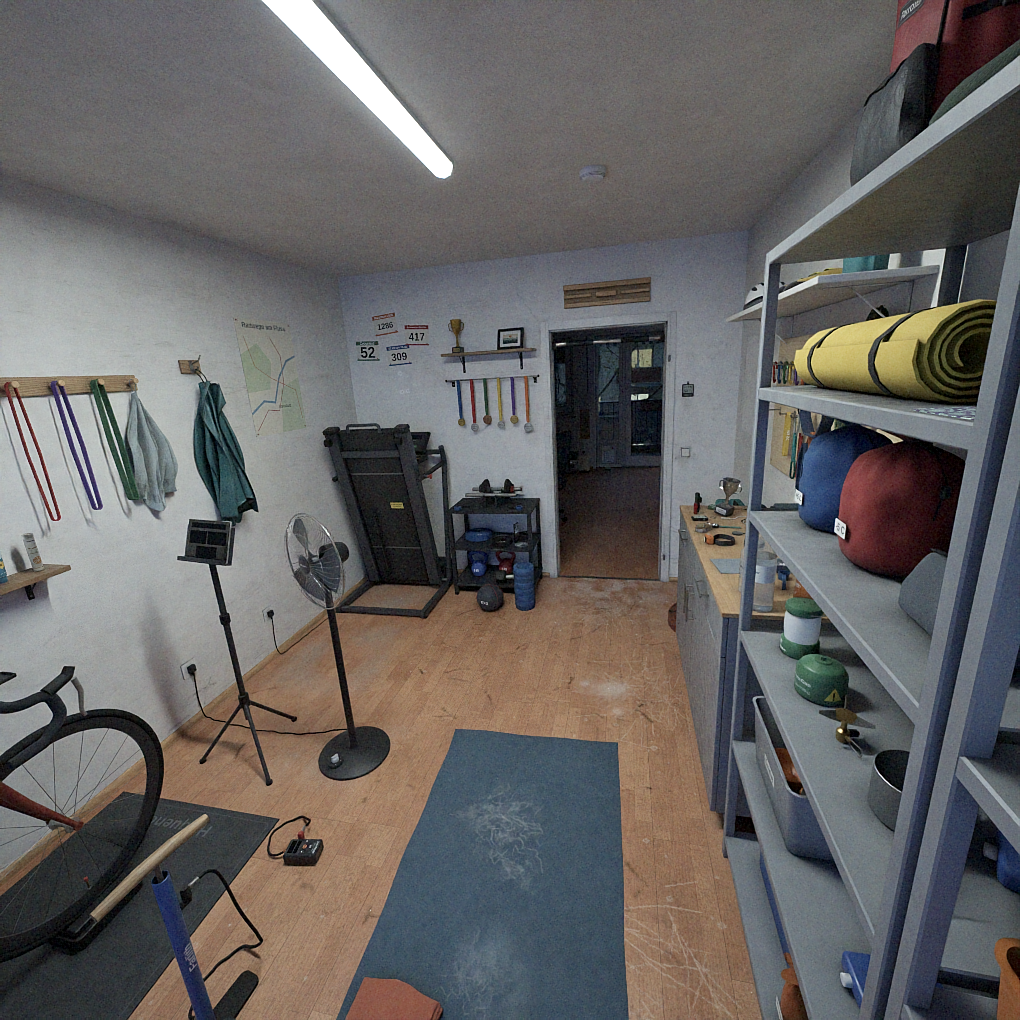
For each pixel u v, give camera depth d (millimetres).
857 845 812
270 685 2853
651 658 2896
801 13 1181
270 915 1613
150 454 2248
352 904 1632
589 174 2010
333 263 3379
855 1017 904
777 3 1142
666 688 2621
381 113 1400
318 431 3601
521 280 3536
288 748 2350
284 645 3233
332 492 3777
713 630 1751
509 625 3370
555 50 1264
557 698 2593
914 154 599
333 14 1095
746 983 1364
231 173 1873
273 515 3143
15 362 1808
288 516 3283
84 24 1081
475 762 2192
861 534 923
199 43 1161
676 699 2531
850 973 945
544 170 2018
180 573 2485
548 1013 1322
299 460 3392
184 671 2500
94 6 1033
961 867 545
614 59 1315
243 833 1909
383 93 1341
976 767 496
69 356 1984
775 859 1197
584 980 1388
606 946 1467
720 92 1508
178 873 1765
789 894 1117
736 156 1992
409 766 2197
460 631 3330
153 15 1067
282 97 1399
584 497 6586
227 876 1744
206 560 2008
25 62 1191
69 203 1982
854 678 1227
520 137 1722
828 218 852
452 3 1083
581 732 2341
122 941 1556
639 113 1605
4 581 1718
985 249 1080
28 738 1445
